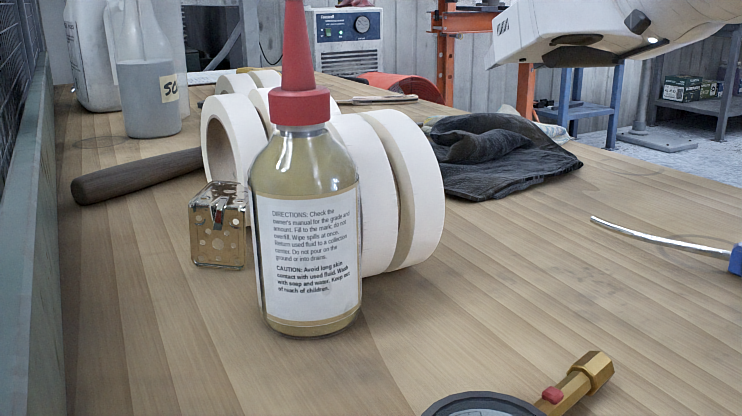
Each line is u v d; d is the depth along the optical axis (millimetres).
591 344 328
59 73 2855
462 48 3928
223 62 2208
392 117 384
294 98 300
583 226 493
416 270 420
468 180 585
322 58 2942
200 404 284
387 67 3706
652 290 385
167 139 817
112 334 344
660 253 439
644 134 4434
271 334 343
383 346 330
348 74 3035
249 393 292
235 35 1751
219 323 355
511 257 438
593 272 412
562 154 643
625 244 456
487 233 482
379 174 352
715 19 327
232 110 451
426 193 364
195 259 424
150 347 331
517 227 493
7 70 1110
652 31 363
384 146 377
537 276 408
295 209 304
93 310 371
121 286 402
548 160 638
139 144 792
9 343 192
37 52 2669
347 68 3022
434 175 368
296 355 323
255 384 299
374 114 387
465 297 382
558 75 4405
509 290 389
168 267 430
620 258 432
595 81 4609
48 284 313
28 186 357
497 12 3421
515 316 358
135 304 378
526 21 446
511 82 4211
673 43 370
